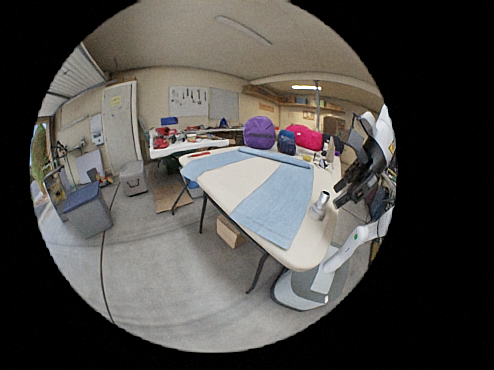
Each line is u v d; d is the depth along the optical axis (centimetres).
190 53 167.3
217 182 35.5
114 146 188.0
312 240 12.9
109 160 189.4
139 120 221.6
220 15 48.4
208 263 67.3
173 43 116.4
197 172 43.6
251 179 36.4
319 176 35.2
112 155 190.8
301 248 12.5
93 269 28.2
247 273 56.8
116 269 43.1
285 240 14.9
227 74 304.4
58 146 77.6
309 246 12.0
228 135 364.8
